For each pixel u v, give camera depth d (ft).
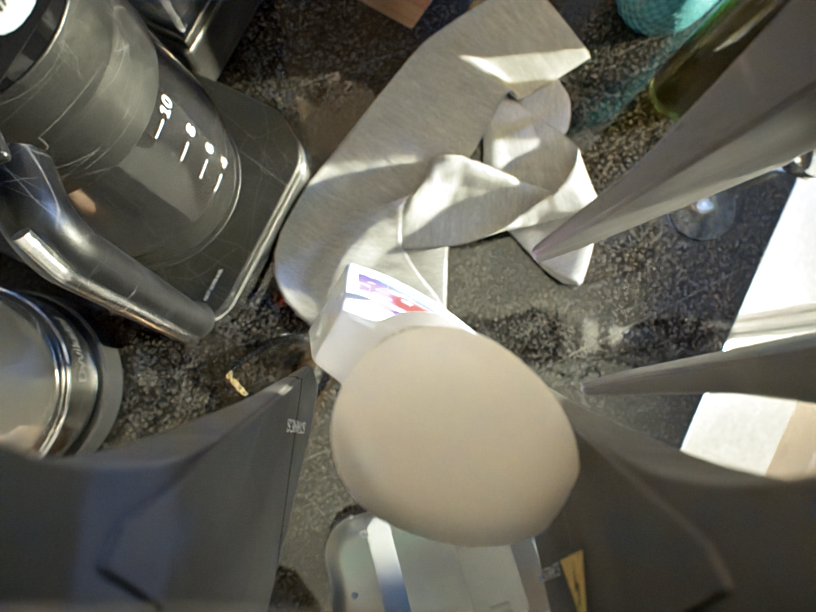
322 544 1.195
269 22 1.394
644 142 1.374
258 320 1.270
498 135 1.323
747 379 0.327
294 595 1.176
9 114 0.617
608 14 1.429
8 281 1.266
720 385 0.341
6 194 0.589
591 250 1.293
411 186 1.326
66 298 1.264
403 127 1.352
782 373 0.310
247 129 1.219
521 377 0.281
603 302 1.304
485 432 0.269
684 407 1.269
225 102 1.227
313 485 1.214
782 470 1.265
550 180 1.340
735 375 0.332
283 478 0.384
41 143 0.682
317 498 1.210
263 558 0.347
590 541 0.281
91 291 0.660
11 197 0.589
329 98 1.366
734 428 4.233
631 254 1.325
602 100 1.389
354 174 1.328
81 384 1.082
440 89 1.368
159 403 1.232
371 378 0.273
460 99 1.355
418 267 1.295
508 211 1.306
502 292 1.300
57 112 0.662
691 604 0.187
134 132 0.782
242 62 1.374
